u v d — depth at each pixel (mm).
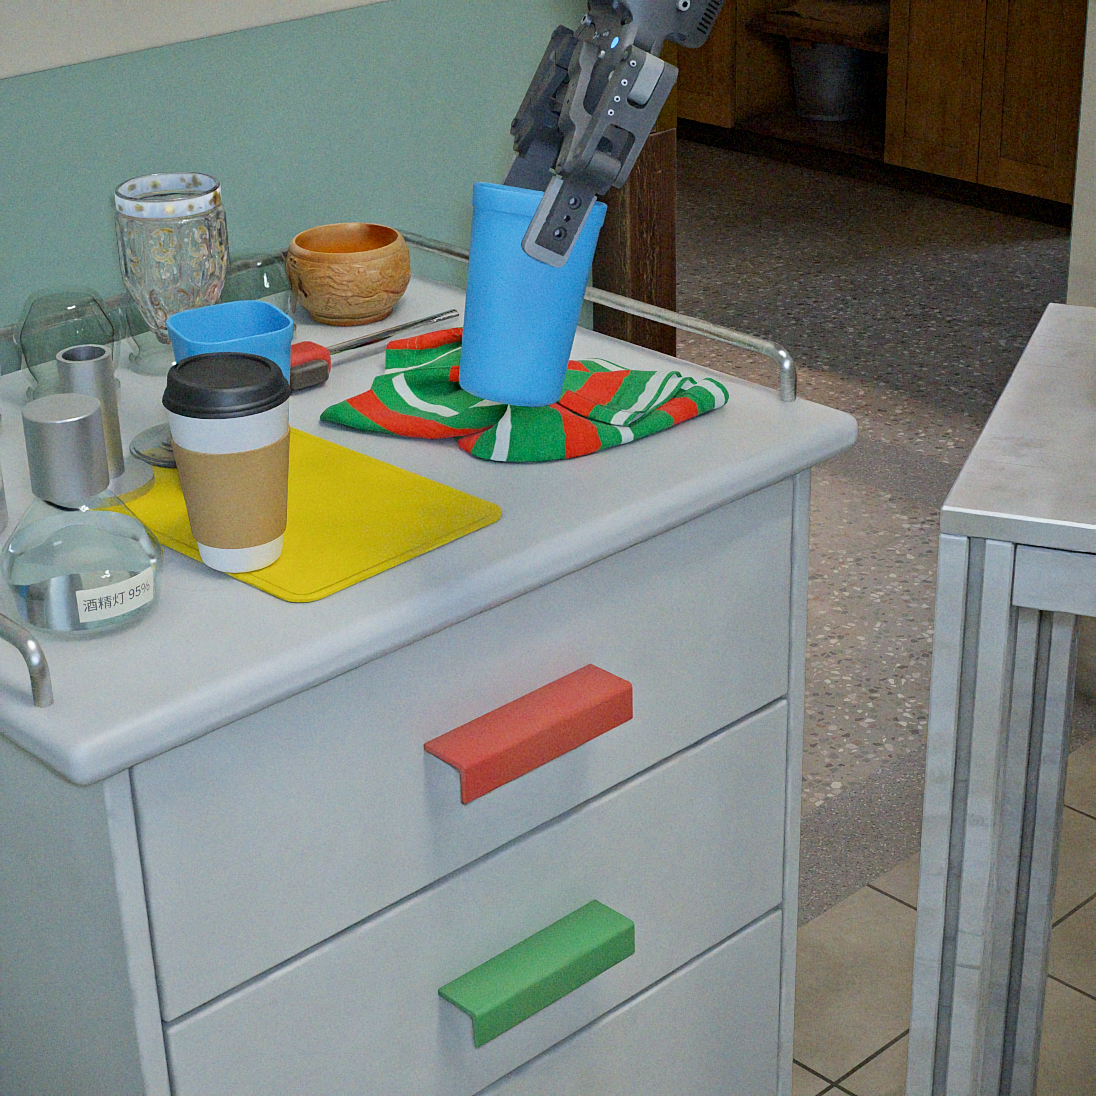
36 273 1468
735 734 1369
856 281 4453
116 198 1226
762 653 1364
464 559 1154
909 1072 1299
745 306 4325
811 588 3165
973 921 1238
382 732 1145
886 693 2874
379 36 1613
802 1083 2154
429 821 1192
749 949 1455
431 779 1183
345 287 1474
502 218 998
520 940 1279
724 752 1367
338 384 1398
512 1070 1320
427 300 1548
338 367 1427
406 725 1156
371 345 1437
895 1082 2151
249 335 1241
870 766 2706
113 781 1026
